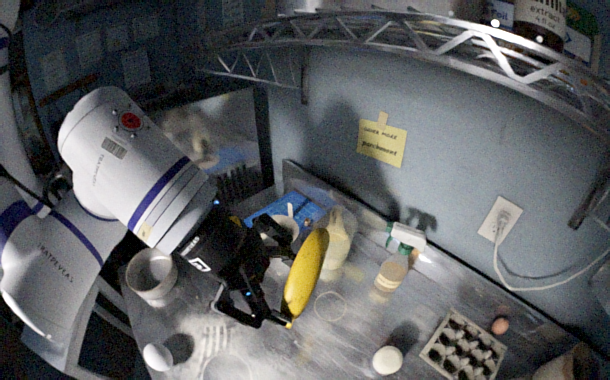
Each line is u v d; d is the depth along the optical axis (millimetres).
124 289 483
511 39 60
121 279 508
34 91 703
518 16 76
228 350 398
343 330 445
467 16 123
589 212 167
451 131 402
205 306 485
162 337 396
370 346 407
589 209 178
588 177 175
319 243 292
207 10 918
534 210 297
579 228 205
